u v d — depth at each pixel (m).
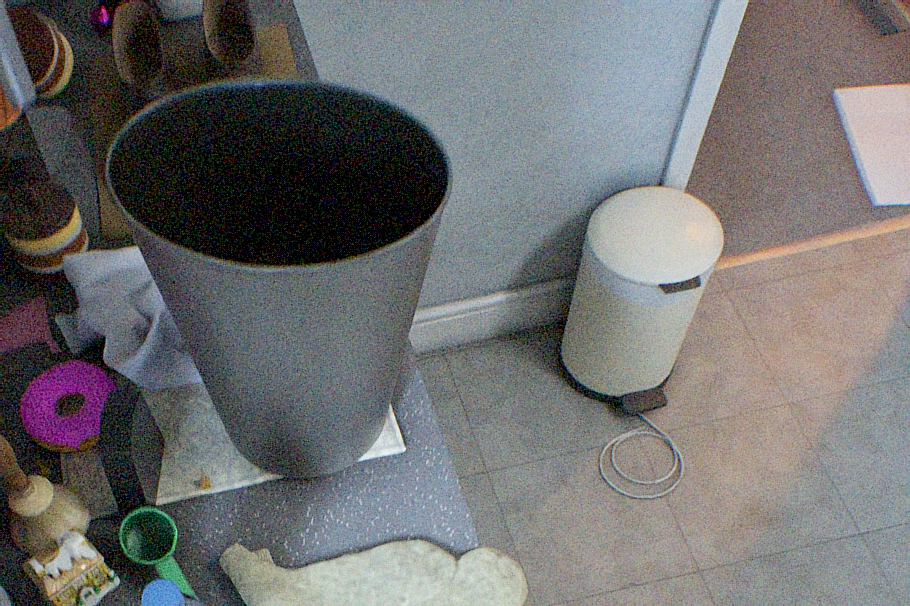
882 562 1.838
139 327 1.008
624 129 1.745
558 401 2.064
